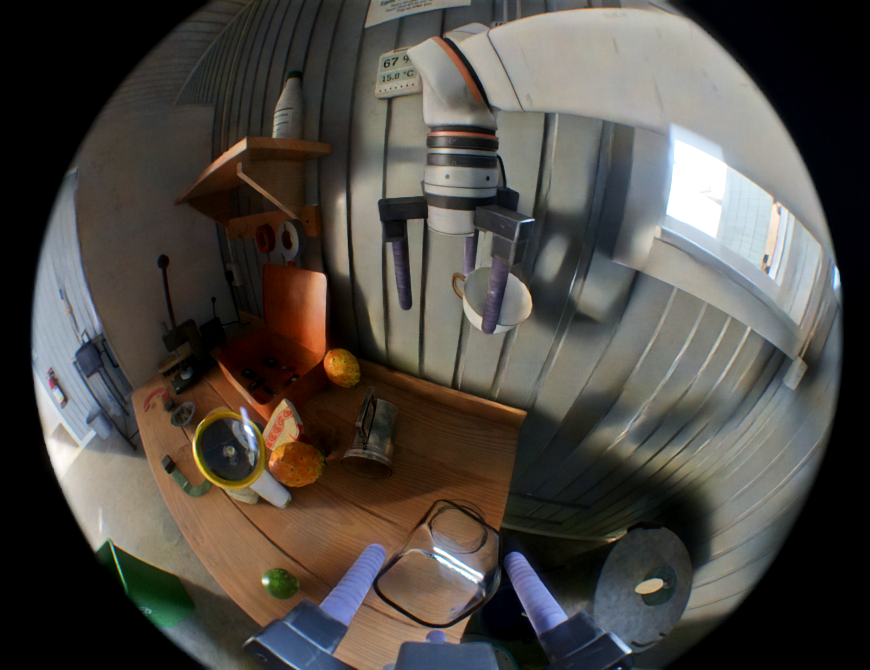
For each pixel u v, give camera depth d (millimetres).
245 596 112
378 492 334
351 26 160
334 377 478
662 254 229
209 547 151
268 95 280
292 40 178
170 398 367
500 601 553
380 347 539
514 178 275
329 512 287
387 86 228
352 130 309
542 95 71
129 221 221
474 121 125
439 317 439
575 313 338
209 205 430
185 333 417
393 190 345
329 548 235
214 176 258
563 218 278
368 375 569
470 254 291
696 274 210
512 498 682
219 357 458
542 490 619
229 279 613
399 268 237
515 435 456
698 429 310
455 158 147
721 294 194
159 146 198
